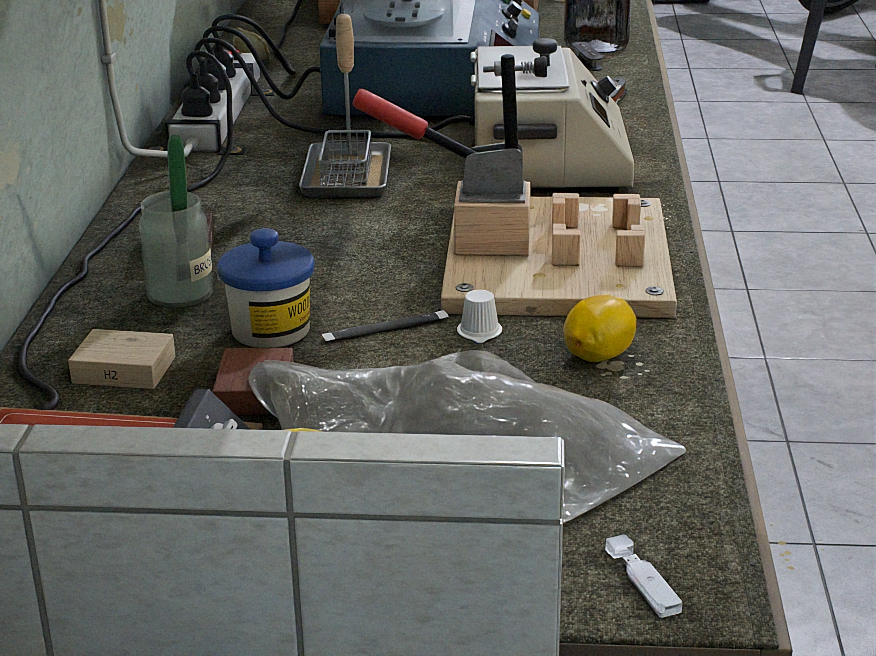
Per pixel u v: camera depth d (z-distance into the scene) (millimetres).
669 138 1672
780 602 939
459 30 1733
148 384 1182
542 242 1381
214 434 835
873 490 2463
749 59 4556
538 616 849
